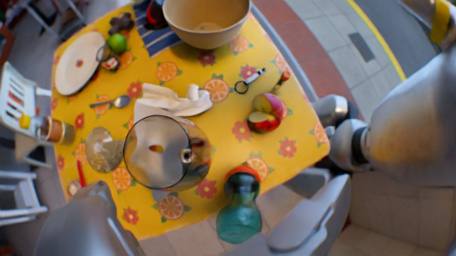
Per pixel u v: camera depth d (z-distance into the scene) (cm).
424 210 27.6
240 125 36.0
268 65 39.7
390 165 19.0
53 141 26.5
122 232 5.2
